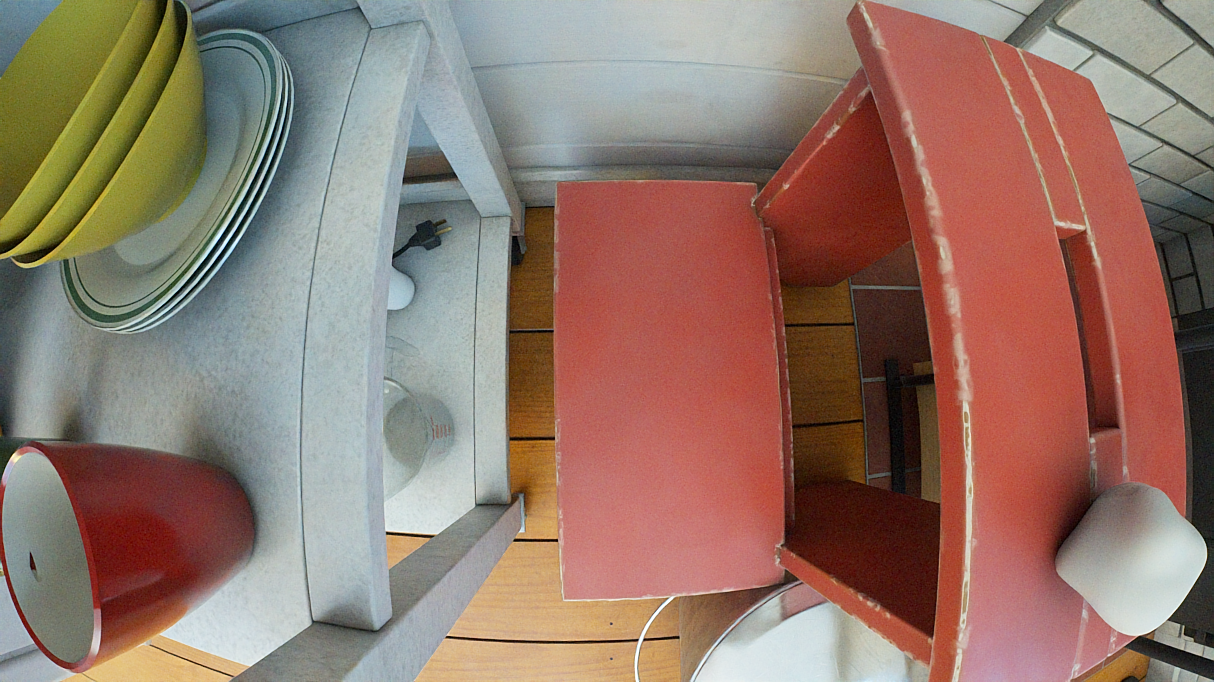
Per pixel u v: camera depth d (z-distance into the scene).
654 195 0.389
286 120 0.173
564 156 0.532
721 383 0.360
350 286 0.179
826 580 0.258
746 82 0.394
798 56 0.351
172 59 0.114
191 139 0.142
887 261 0.639
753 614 0.313
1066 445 0.139
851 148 0.268
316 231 0.183
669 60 0.367
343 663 0.124
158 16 0.103
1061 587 0.127
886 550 0.282
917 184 0.163
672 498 0.343
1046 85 0.178
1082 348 0.211
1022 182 0.162
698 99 0.425
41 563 0.077
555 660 0.524
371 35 0.206
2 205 0.092
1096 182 0.167
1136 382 0.146
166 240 0.163
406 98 0.202
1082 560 0.110
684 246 0.381
